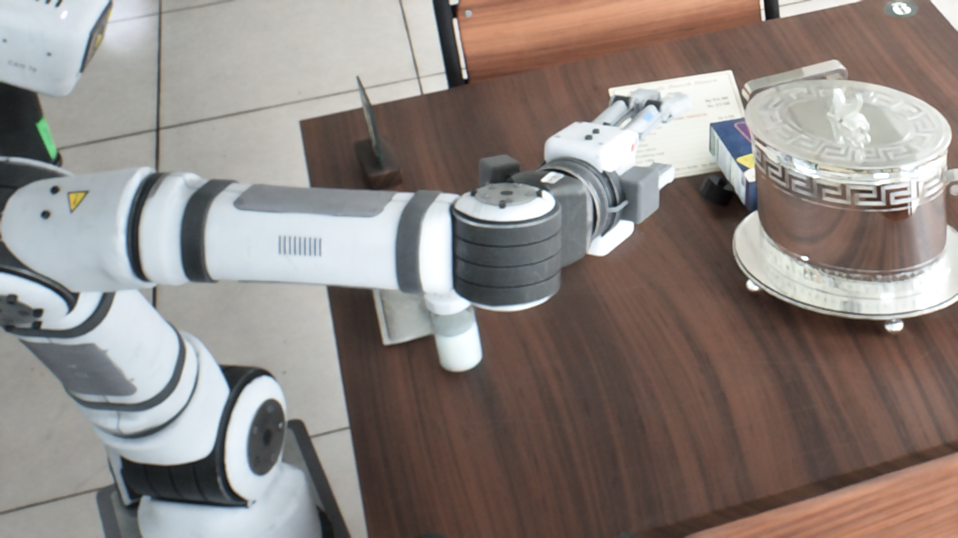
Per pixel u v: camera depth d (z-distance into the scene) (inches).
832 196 63.96
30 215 44.97
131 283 45.23
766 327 66.62
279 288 118.70
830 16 87.71
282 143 134.78
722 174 75.83
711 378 64.21
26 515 100.95
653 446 61.21
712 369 64.64
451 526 58.31
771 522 54.13
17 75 56.81
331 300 69.34
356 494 101.20
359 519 99.44
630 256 70.96
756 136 64.94
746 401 63.03
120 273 44.60
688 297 68.45
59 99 142.21
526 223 43.89
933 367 64.17
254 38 149.69
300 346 113.19
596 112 80.77
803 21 87.39
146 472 58.34
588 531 57.83
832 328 66.39
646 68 84.06
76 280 45.47
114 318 49.93
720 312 67.54
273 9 154.17
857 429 61.49
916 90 81.15
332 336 113.94
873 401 62.72
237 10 154.32
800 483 59.31
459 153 78.27
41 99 142.34
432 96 82.70
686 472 60.02
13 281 44.92
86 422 107.73
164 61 146.91
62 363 50.97
